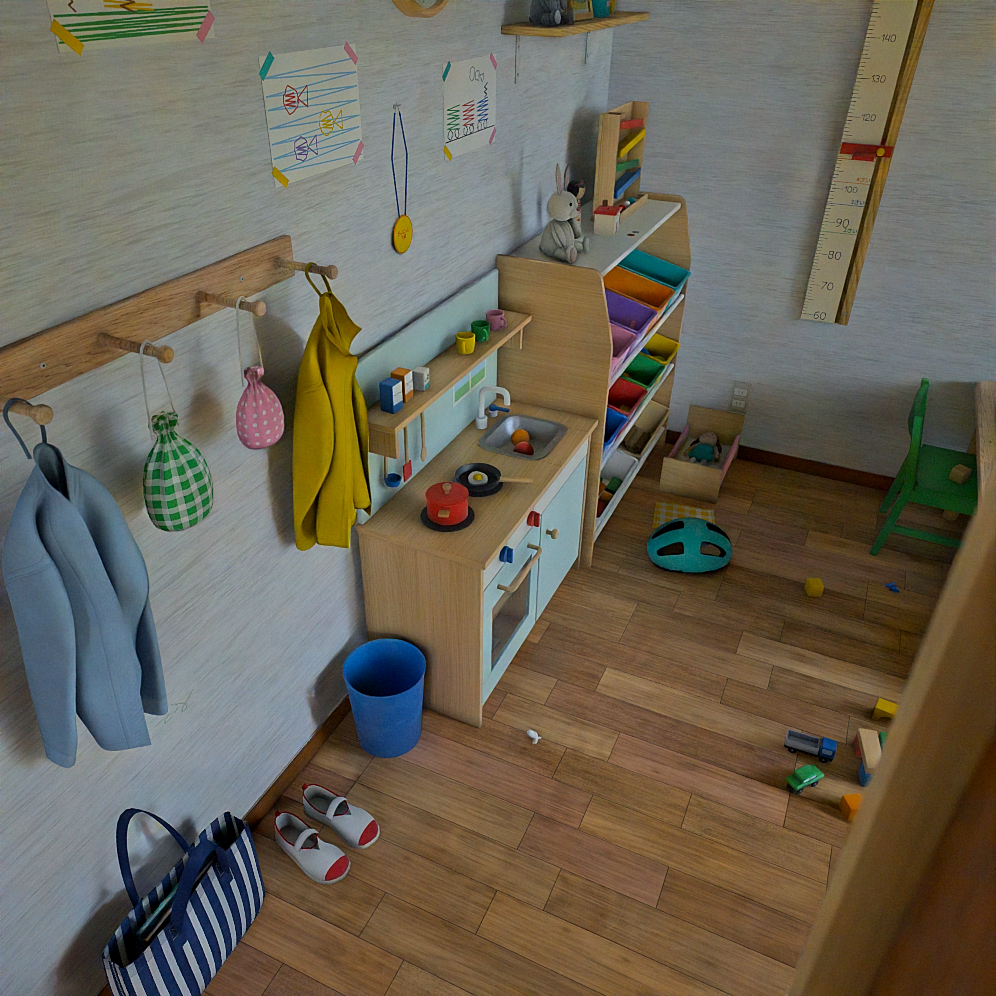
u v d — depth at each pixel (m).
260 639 1.734
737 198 2.844
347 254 1.684
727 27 2.615
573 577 2.664
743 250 2.919
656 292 2.840
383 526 1.945
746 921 1.726
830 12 2.489
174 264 1.277
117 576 1.139
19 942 1.332
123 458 1.277
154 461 1.197
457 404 2.266
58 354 1.107
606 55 2.753
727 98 2.710
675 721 2.169
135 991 1.412
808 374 3.036
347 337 1.568
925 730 0.285
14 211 1.027
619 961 1.653
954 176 2.559
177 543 1.433
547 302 2.304
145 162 1.184
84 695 1.172
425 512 1.986
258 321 1.485
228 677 1.665
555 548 2.391
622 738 2.119
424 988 1.605
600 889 1.778
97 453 1.230
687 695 2.245
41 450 1.003
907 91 2.488
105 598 1.118
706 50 2.669
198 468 1.235
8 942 1.311
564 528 2.427
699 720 2.173
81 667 1.148
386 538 1.923
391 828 1.893
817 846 1.873
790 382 3.079
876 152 2.563
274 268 1.460
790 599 2.589
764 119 2.695
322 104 1.501
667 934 1.700
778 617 2.517
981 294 2.683
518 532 2.044
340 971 1.630
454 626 1.986
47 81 1.027
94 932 1.489
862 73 2.512
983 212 2.573
